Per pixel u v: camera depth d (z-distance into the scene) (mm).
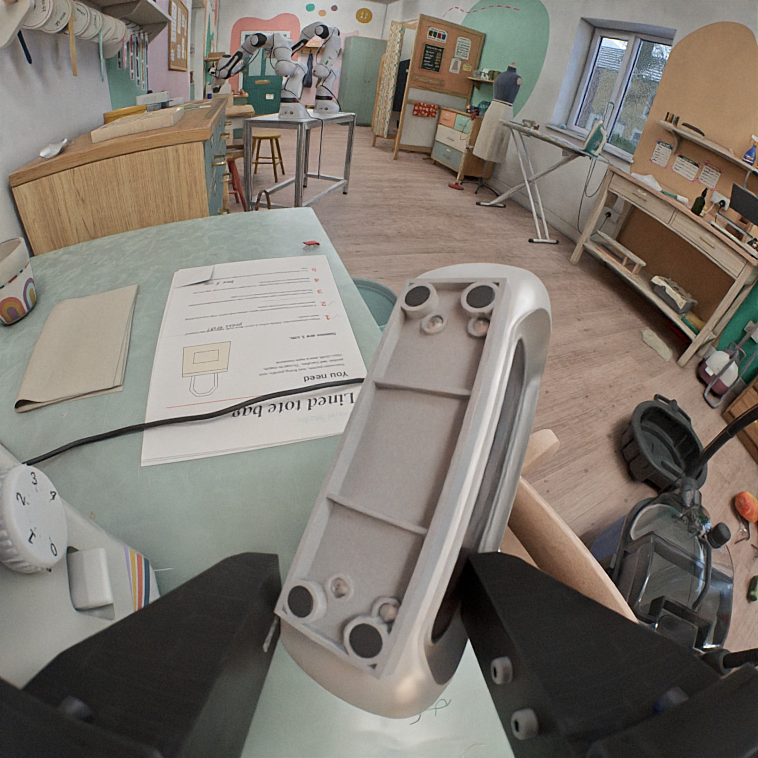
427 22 2755
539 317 112
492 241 2508
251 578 76
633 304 2282
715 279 1781
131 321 328
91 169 416
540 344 121
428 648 75
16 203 375
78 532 97
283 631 81
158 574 174
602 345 1775
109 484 206
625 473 1172
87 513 184
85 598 76
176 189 531
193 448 244
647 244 2271
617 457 1225
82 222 472
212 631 53
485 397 88
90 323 312
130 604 112
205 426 260
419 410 93
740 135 1229
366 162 3774
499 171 3684
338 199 2662
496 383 92
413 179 3457
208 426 261
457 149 3627
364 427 100
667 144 1791
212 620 56
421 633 68
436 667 74
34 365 242
